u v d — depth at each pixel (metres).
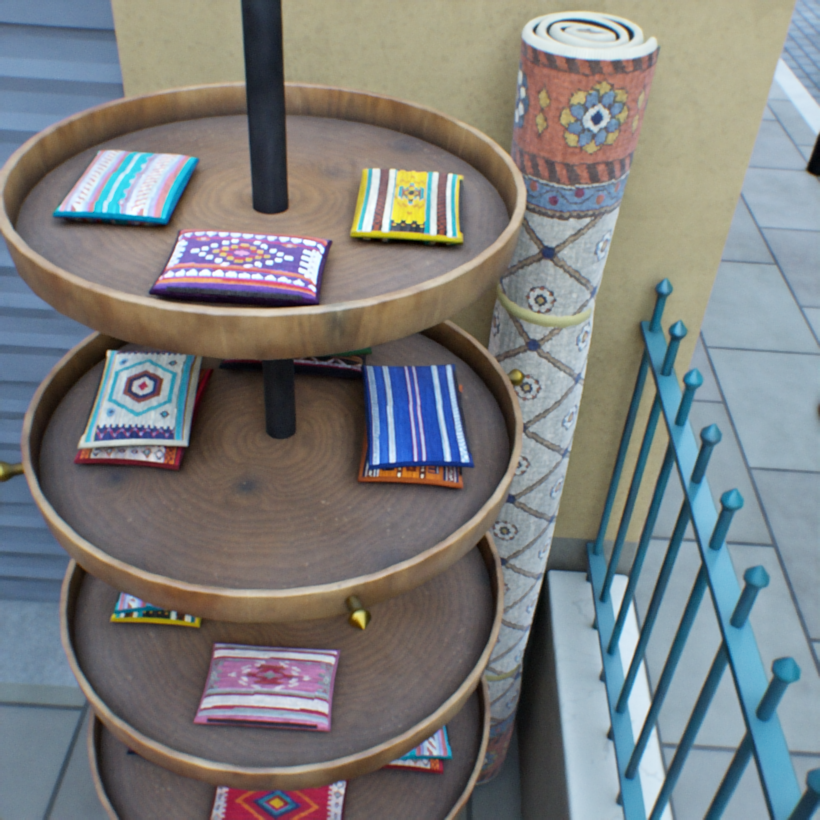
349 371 1.062
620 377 1.435
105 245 0.766
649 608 1.249
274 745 0.997
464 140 0.926
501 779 1.886
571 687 1.510
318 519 0.899
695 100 1.165
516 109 1.073
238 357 0.670
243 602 0.788
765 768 0.817
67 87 1.380
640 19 1.107
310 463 0.960
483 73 1.153
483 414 1.037
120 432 0.915
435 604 1.157
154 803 1.208
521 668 1.716
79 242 0.768
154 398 0.953
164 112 0.957
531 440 1.302
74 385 1.037
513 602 1.524
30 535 2.033
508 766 1.909
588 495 1.593
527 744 1.814
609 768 1.403
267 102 0.761
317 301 0.696
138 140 0.928
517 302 1.187
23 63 1.361
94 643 1.084
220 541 0.870
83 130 0.896
